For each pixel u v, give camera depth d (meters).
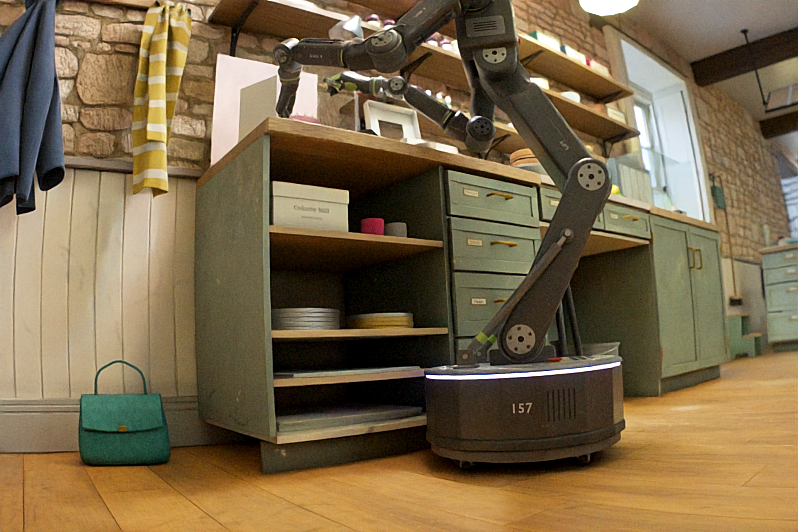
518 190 1.992
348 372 1.569
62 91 1.714
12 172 1.348
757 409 1.677
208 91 2.065
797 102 3.835
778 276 4.408
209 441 1.841
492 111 1.732
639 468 1.161
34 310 1.555
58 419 1.540
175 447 1.763
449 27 2.797
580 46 3.750
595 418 1.244
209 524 0.920
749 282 5.133
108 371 1.683
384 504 1.069
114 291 1.730
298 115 1.746
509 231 1.933
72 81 1.744
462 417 1.291
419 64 2.551
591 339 2.821
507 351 1.357
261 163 1.446
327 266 2.046
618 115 3.601
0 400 1.437
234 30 2.142
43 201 1.607
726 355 3.017
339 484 1.258
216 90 1.924
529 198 2.033
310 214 1.554
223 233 1.651
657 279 2.545
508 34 1.446
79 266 1.666
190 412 1.817
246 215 1.509
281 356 2.023
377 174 1.869
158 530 0.861
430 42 2.517
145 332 1.779
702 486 0.930
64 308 1.619
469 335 1.761
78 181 1.688
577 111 3.194
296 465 1.434
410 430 1.666
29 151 1.398
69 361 1.607
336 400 2.133
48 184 1.517
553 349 1.370
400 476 1.323
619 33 4.037
